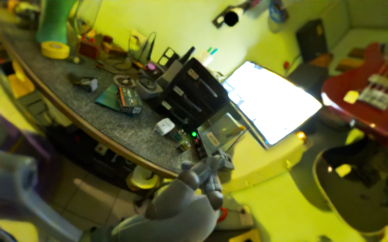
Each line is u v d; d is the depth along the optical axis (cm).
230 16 21.4
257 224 29.2
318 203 14.3
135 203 56.9
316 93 26.0
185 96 26.0
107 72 25.5
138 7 33.2
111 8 30.7
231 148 49.0
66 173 35.2
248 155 38.1
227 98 27.7
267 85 36.1
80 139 34.6
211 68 56.6
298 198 22.8
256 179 38.4
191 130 36.4
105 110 18.1
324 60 20.1
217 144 32.2
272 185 37.1
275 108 31.4
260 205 35.2
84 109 14.1
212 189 6.9
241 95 46.5
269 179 40.6
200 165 8.2
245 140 44.4
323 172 14.0
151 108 32.3
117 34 42.4
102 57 27.7
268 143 30.1
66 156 40.2
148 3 32.2
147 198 67.2
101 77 22.3
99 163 40.4
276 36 36.2
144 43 47.0
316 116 23.9
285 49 39.4
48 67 9.3
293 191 26.5
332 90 11.5
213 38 44.9
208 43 47.1
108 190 50.7
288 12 23.7
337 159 11.3
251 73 44.6
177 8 34.9
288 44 36.7
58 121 26.7
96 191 44.1
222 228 40.1
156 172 21.1
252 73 44.0
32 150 15.2
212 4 32.2
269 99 34.2
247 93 43.9
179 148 27.1
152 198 69.3
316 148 26.3
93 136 14.9
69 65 14.5
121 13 34.1
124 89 22.7
